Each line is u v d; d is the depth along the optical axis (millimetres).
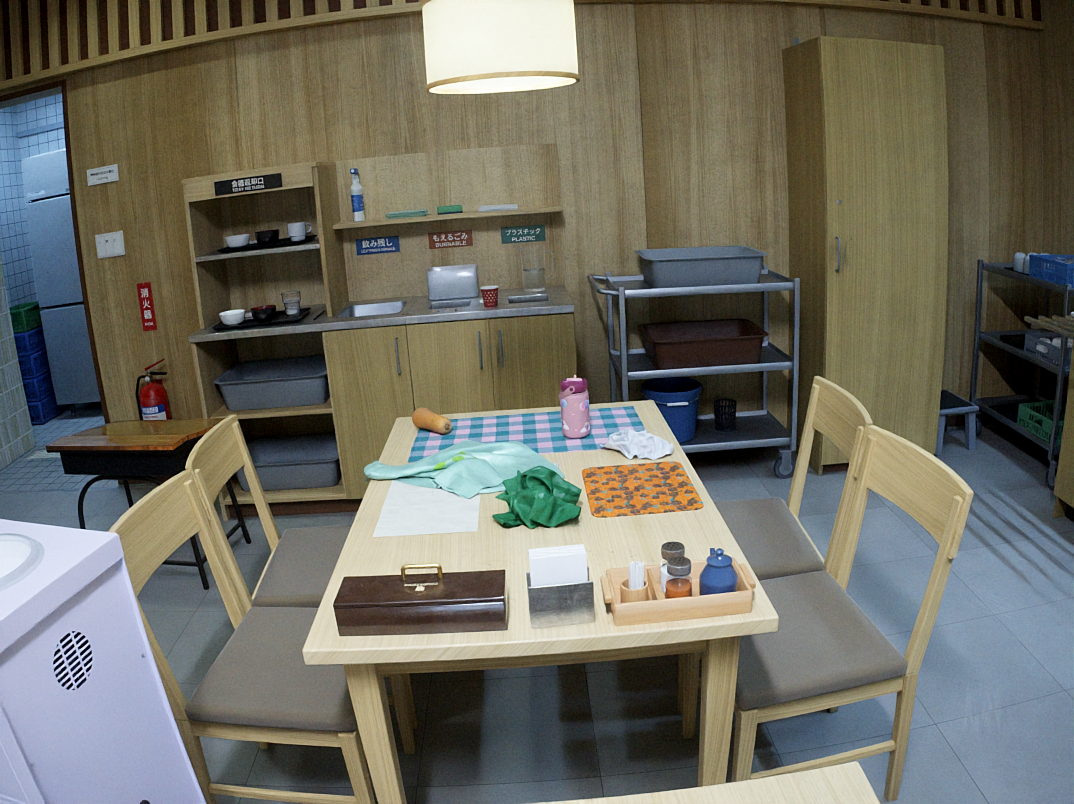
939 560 1449
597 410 2290
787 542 2032
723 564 1235
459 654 1208
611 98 3490
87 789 953
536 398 3308
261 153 3497
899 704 1544
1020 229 3708
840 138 3089
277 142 3486
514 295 3515
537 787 1822
